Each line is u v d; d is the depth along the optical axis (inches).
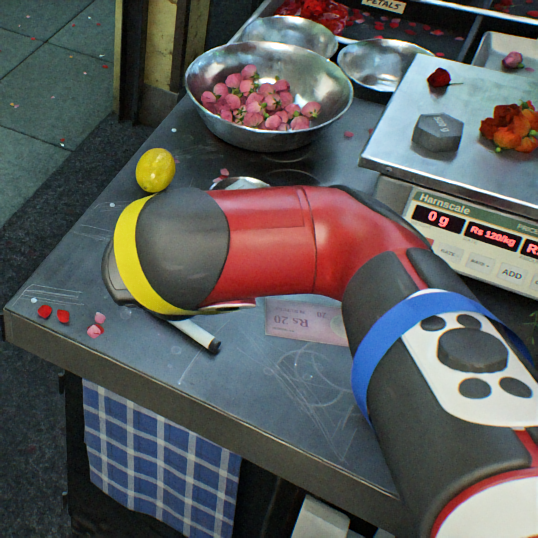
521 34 64.21
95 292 41.70
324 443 35.36
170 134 52.16
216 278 22.86
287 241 22.82
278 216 23.04
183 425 38.74
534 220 40.68
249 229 22.95
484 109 45.80
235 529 50.30
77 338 39.42
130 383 38.98
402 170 42.09
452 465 14.81
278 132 46.84
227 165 49.77
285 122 52.12
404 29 66.73
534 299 40.90
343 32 66.47
